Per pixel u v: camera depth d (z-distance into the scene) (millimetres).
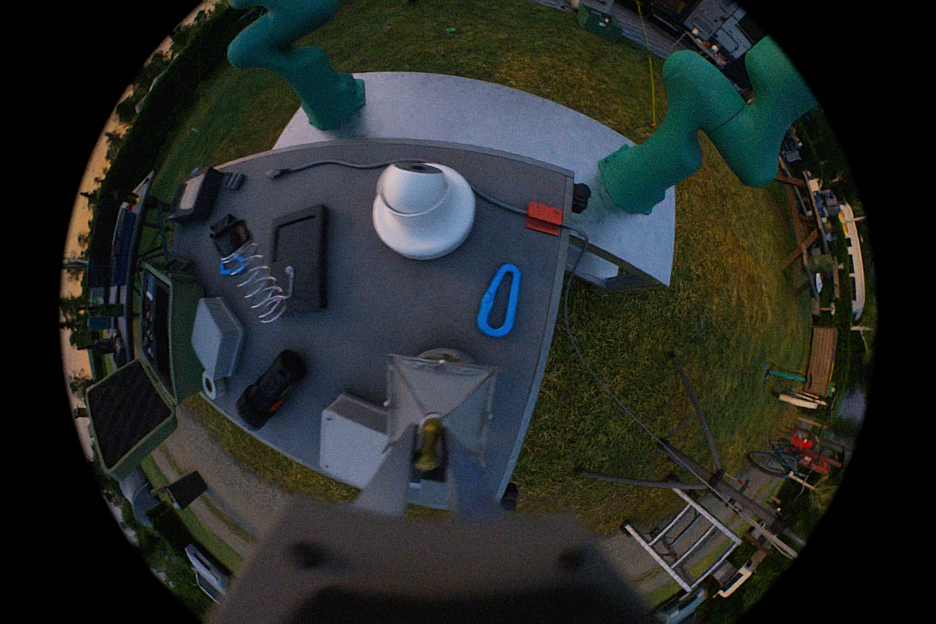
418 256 228
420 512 874
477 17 785
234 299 243
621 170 377
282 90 774
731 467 936
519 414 255
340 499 866
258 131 791
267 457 852
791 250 905
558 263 251
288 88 781
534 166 247
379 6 736
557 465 878
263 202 240
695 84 98
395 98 424
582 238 443
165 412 134
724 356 879
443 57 806
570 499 888
